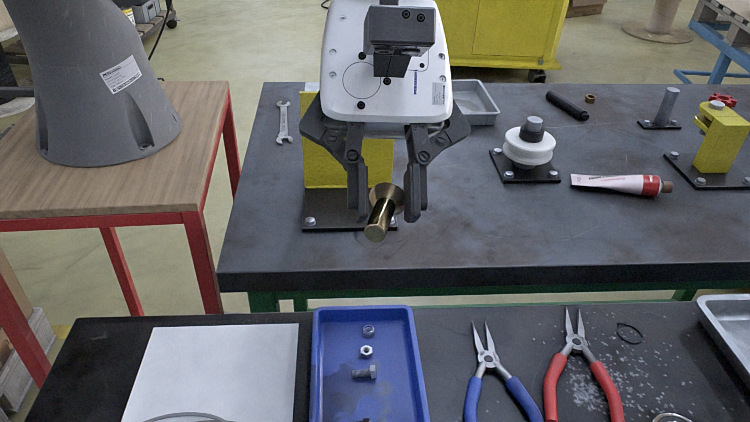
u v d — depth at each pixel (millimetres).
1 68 2890
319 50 3841
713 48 4174
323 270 698
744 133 866
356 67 384
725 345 596
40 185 813
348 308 611
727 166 905
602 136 1024
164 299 1845
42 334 1615
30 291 1853
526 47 3390
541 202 839
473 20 3293
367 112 383
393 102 385
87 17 756
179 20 4065
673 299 1652
